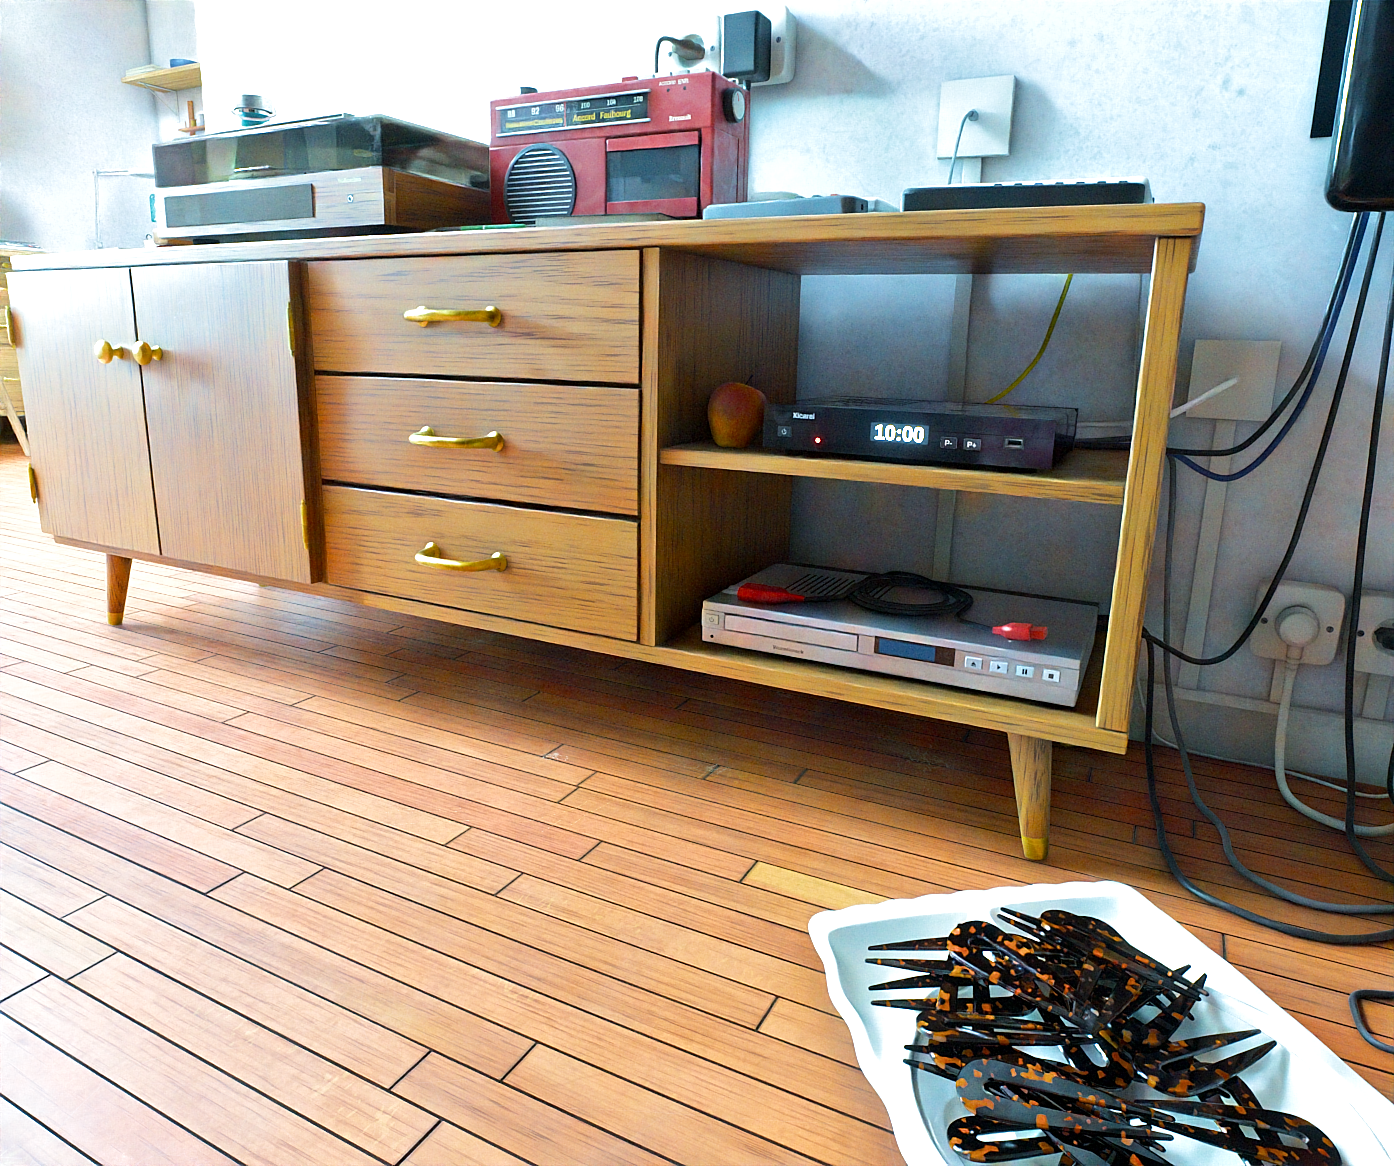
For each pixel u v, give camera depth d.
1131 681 0.748
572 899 0.777
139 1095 0.562
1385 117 0.813
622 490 0.930
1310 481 0.967
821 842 0.876
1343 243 0.939
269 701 1.179
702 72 0.962
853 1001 0.629
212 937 0.714
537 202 1.080
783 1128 0.552
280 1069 0.586
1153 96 0.990
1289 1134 0.519
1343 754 1.017
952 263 0.956
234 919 0.736
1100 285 1.050
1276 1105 0.552
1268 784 1.007
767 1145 0.540
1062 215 0.698
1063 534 1.122
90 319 1.251
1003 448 0.780
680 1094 0.576
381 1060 0.596
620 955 0.708
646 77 1.006
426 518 1.058
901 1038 0.584
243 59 1.580
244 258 1.108
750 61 1.098
